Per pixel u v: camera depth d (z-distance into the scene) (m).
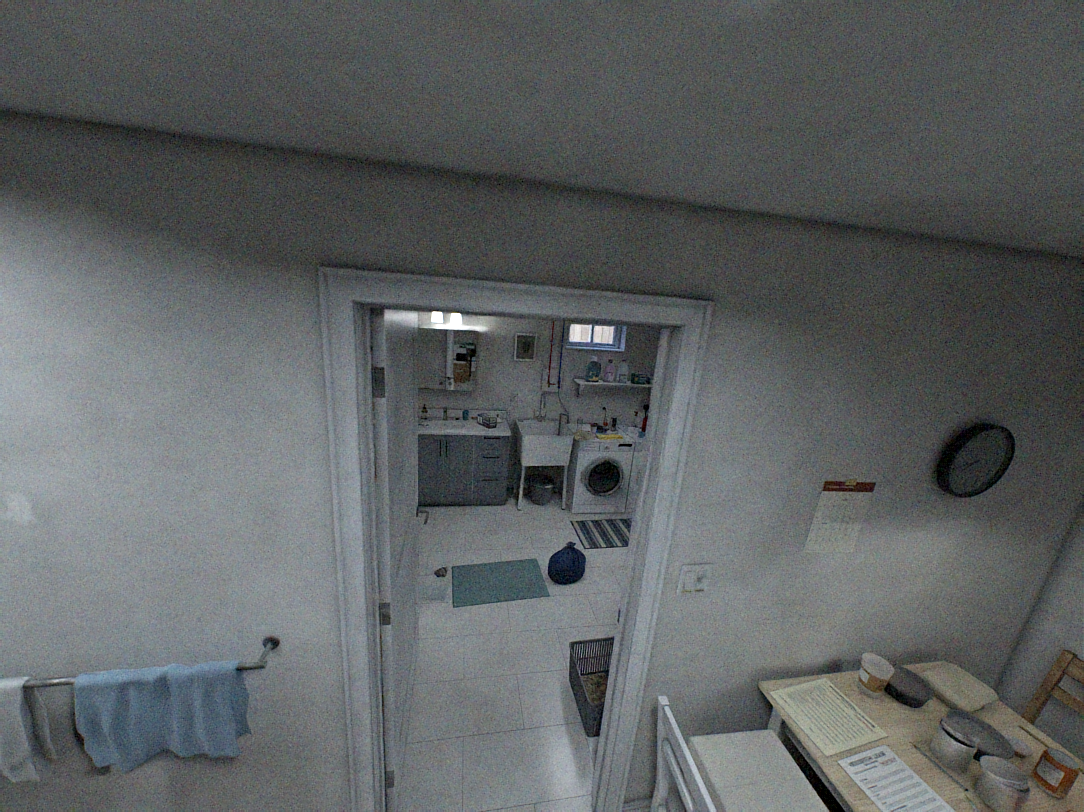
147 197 0.803
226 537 1.012
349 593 1.097
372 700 1.227
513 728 1.931
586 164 0.785
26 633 0.989
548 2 0.387
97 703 0.973
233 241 0.848
